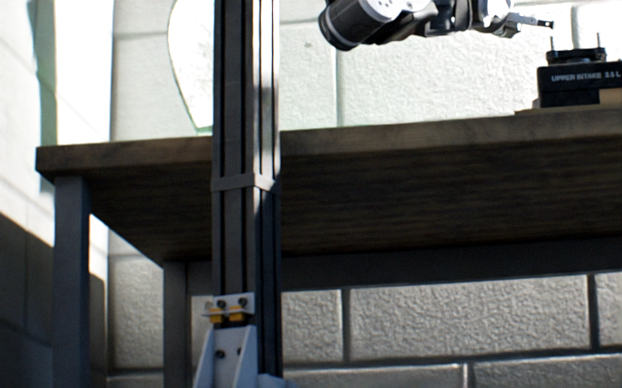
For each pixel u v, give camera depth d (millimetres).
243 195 1835
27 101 2256
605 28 2653
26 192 2219
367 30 1788
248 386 1724
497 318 2504
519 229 2375
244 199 1834
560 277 2517
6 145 2151
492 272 2454
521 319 2500
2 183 2130
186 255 2467
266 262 1816
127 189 2071
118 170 1981
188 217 2228
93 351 2467
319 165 1990
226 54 1897
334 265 2483
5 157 2143
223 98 1891
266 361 1772
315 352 2514
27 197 2226
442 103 2636
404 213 2248
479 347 2491
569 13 2671
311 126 2645
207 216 2226
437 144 1933
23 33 2261
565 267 2445
